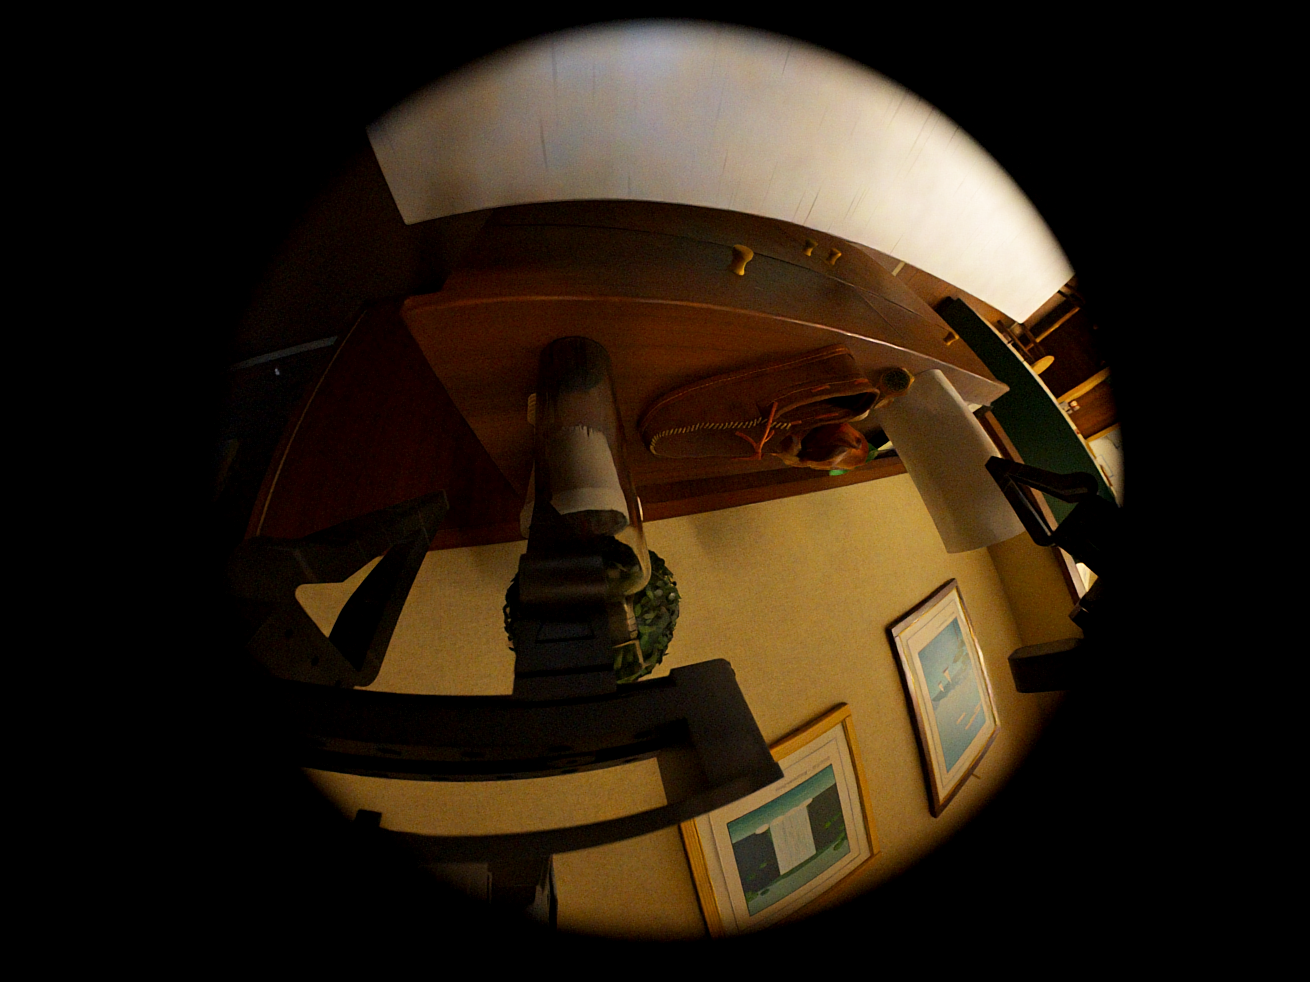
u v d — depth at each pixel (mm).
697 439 281
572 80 73
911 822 274
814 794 294
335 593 296
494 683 312
